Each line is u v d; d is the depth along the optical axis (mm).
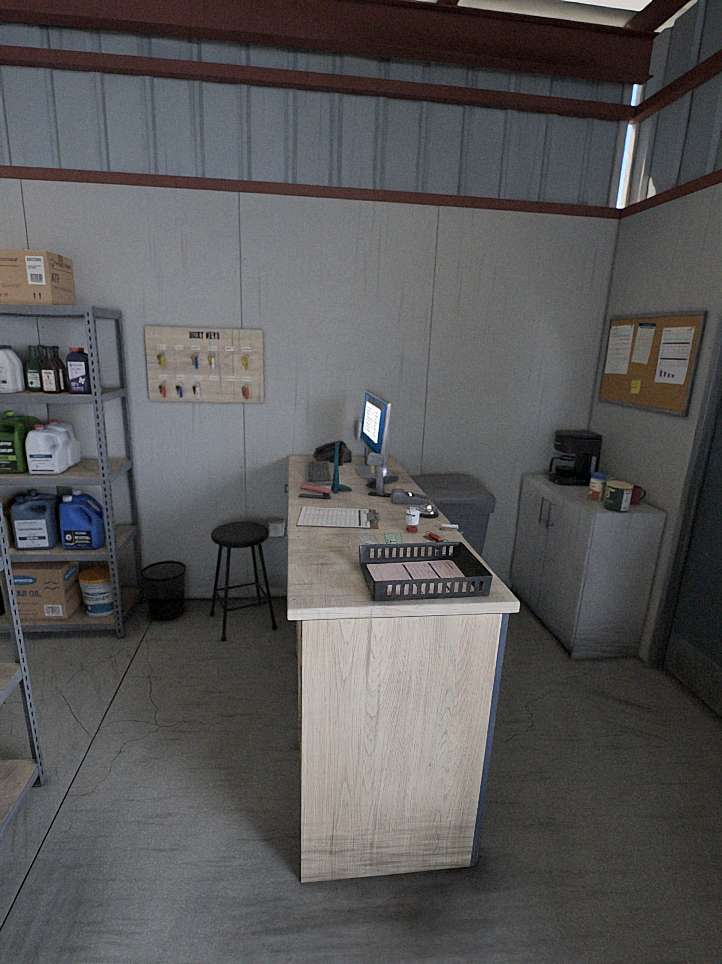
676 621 2637
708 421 2396
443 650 1424
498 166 2916
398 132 2809
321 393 3071
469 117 2853
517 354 3151
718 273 2308
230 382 2973
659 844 1754
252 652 2780
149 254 2760
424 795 1557
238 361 2947
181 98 2645
